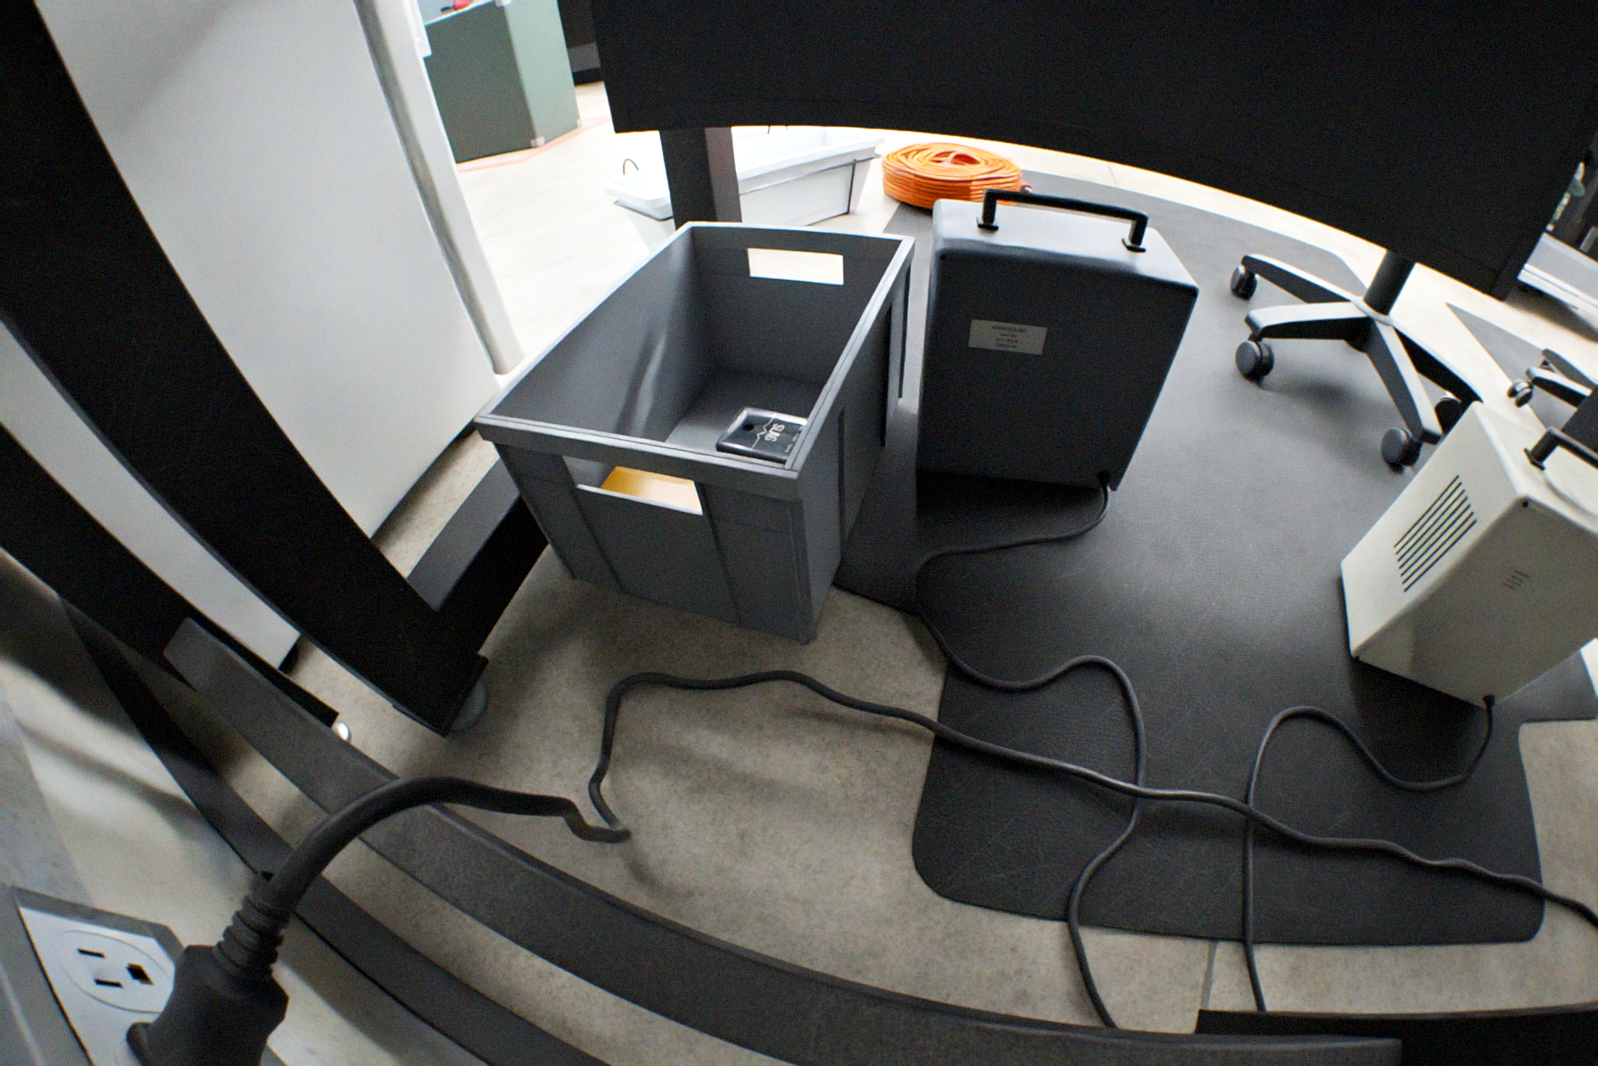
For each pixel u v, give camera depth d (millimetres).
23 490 143
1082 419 490
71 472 214
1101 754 401
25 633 240
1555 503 224
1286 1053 121
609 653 477
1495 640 307
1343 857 317
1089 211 390
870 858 369
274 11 233
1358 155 130
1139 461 593
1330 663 424
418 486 620
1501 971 216
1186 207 1163
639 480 479
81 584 183
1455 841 297
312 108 310
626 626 493
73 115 80
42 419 186
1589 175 915
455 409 604
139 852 163
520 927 170
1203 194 1266
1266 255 1005
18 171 70
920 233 973
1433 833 307
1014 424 509
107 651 411
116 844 150
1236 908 312
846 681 456
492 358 652
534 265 999
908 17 155
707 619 496
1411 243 141
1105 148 170
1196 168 162
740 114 201
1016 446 529
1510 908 244
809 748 422
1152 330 406
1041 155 1384
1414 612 343
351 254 410
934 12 151
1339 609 458
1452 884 276
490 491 447
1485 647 317
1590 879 227
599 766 380
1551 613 258
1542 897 237
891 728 430
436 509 594
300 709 246
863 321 410
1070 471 541
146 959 71
